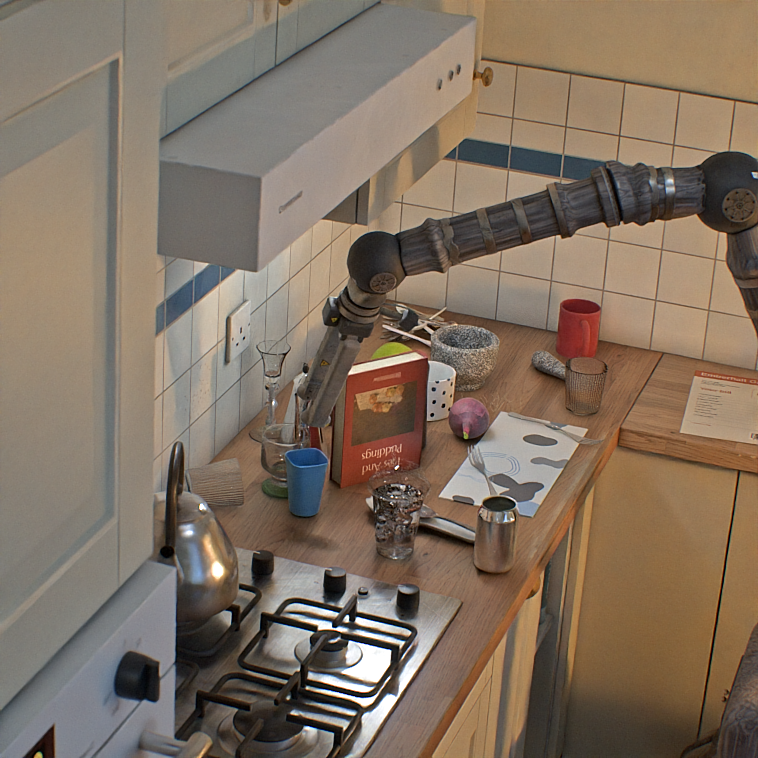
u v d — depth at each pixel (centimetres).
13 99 144.5
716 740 375.2
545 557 337.8
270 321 373.4
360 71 265.2
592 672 406.0
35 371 156.5
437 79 281.3
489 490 352.7
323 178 244.7
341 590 319.2
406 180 327.8
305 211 240.9
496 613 317.1
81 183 157.8
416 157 330.6
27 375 155.4
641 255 406.8
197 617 300.2
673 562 390.8
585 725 411.2
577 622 402.0
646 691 403.4
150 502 183.1
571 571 391.3
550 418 382.0
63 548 169.1
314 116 246.4
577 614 400.2
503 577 327.4
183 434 343.8
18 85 144.8
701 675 397.9
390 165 318.5
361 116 253.6
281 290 375.8
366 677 297.5
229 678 292.9
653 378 401.2
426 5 320.5
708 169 312.0
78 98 155.6
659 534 389.6
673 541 389.2
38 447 159.5
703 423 383.5
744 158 311.9
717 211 311.0
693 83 390.9
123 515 177.8
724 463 376.1
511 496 352.2
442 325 411.3
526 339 415.0
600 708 408.5
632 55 393.0
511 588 324.4
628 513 390.2
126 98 162.2
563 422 380.8
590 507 390.9
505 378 397.2
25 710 163.1
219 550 301.6
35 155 149.8
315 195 243.1
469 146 410.6
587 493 362.7
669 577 392.3
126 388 173.3
